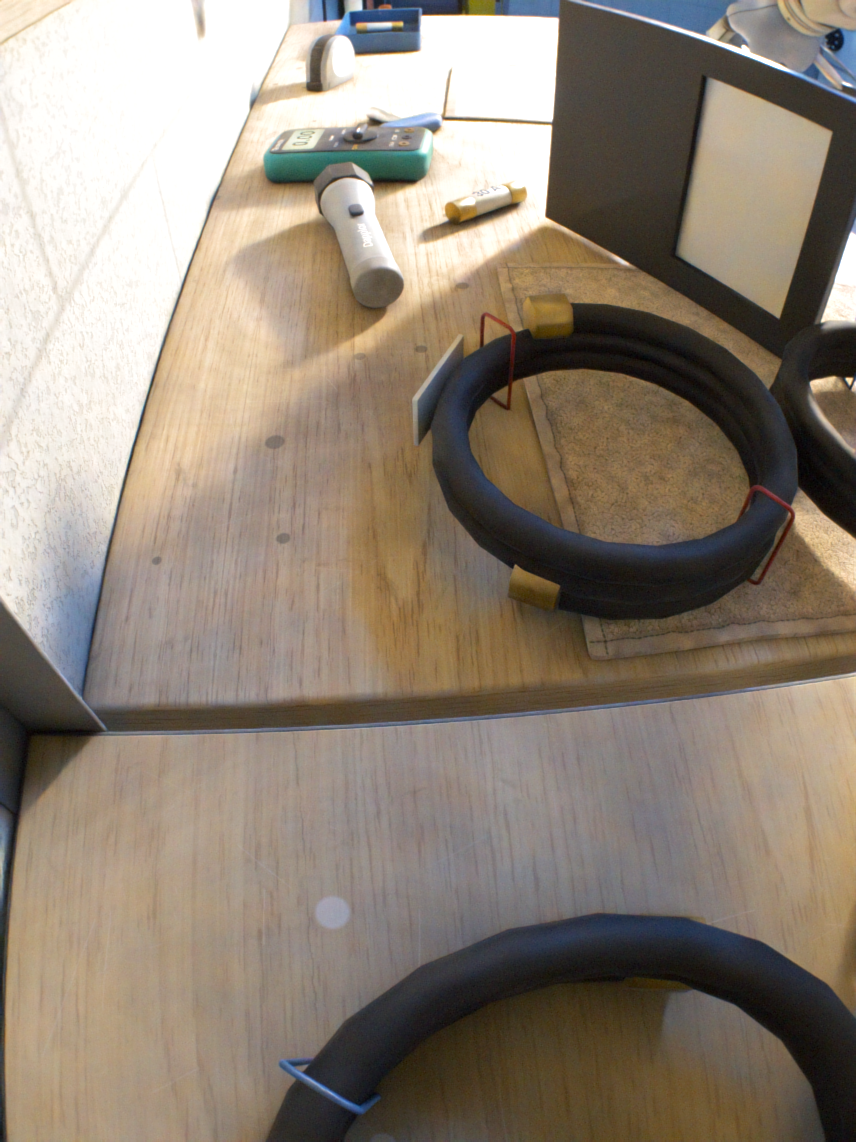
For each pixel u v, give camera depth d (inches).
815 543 14.59
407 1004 6.75
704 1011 8.04
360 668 13.30
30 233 10.98
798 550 14.48
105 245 14.67
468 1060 7.86
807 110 13.02
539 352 16.13
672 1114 7.24
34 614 11.53
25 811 9.71
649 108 16.58
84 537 13.90
